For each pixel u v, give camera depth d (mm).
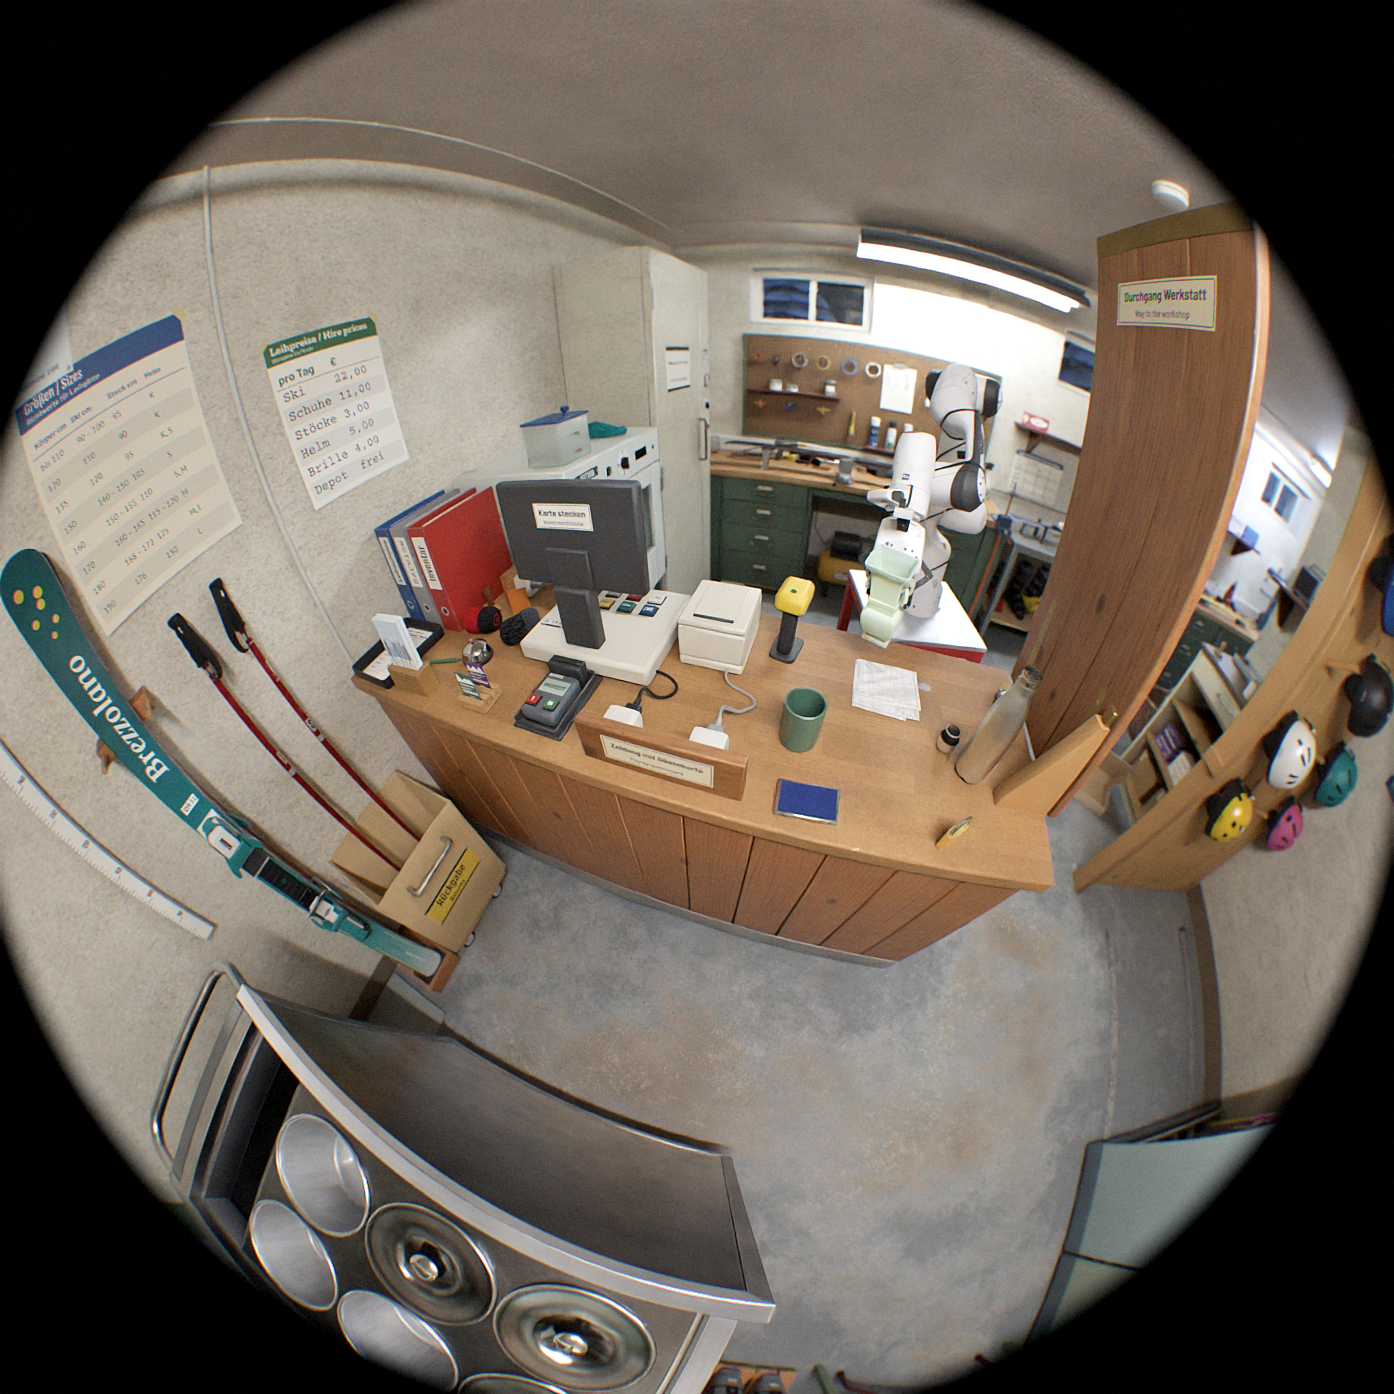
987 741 592
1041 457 1899
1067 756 493
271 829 716
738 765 611
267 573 639
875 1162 690
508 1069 959
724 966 1249
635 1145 649
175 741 453
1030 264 921
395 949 991
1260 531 1032
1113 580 437
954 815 622
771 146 603
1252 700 483
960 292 1466
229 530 512
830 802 650
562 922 1366
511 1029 1064
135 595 324
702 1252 242
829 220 1179
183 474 363
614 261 1062
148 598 357
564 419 975
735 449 2695
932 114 271
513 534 773
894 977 1153
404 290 670
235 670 600
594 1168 457
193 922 433
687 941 1320
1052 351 1422
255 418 479
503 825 1333
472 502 976
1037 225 573
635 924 1368
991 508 2049
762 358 2191
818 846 625
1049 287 908
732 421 2611
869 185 752
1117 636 430
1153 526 322
